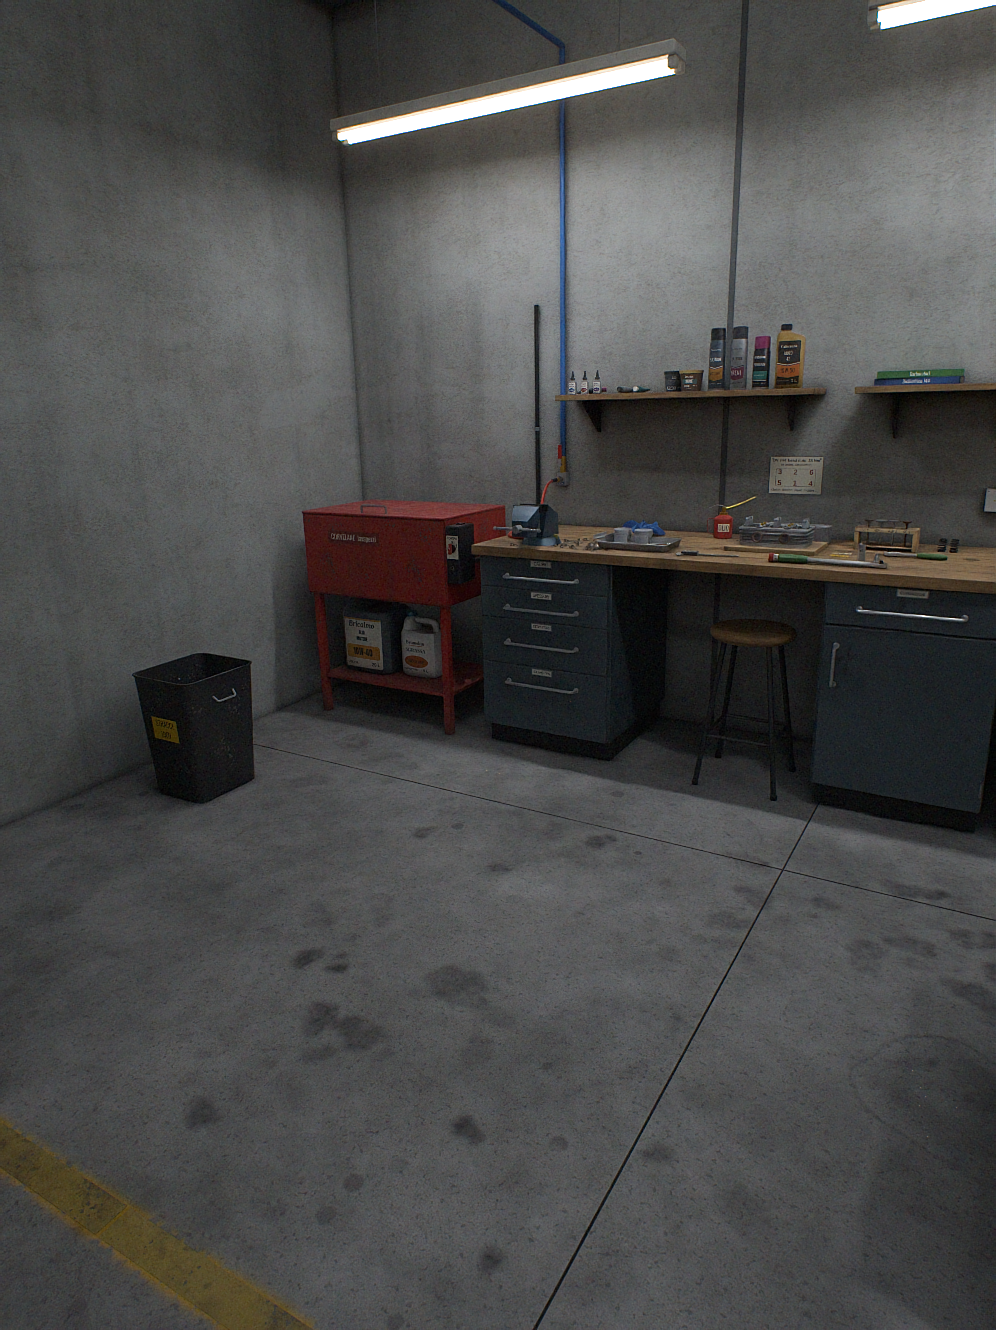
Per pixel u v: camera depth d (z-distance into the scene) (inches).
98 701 141.05
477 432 172.30
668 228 144.38
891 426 134.92
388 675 170.99
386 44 161.64
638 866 113.96
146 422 142.31
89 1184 69.04
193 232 145.54
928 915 101.73
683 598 159.12
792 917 102.00
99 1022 87.38
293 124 161.16
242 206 153.51
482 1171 69.35
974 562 120.83
